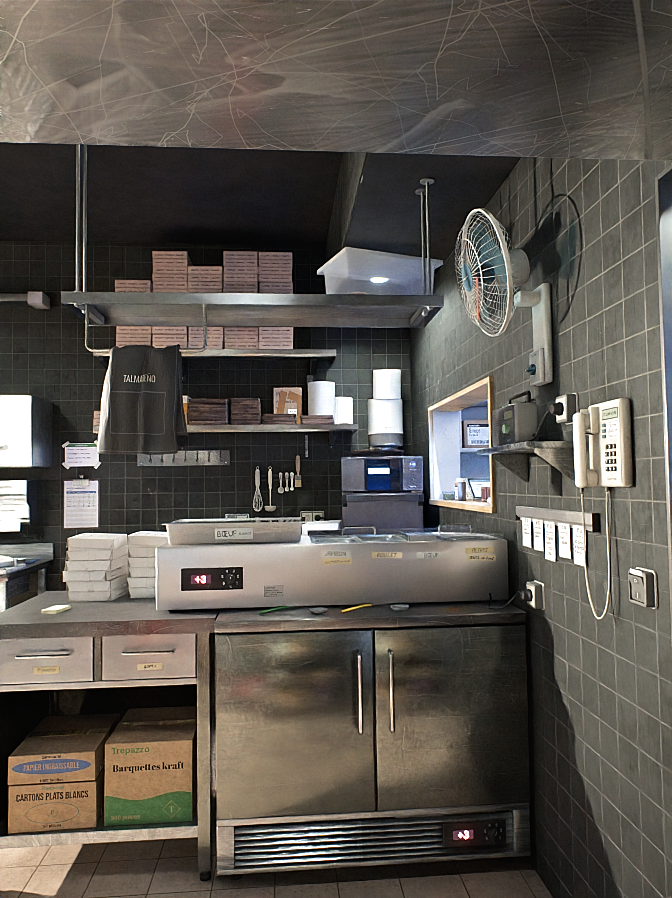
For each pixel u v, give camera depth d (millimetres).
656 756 1546
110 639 2279
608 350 1753
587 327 1872
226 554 2395
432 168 2439
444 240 3171
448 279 3423
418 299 2488
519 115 198
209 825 2275
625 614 1679
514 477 2476
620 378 1692
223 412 3951
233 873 2202
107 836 2248
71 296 2381
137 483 4276
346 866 2234
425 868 2329
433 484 3816
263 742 2219
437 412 3837
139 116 195
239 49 166
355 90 184
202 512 4302
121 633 2259
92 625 2253
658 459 1525
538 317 2150
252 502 4332
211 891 2217
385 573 2439
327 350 4056
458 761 2270
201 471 4314
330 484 4380
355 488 3676
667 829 1504
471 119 200
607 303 1755
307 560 2418
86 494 4238
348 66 173
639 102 192
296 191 3617
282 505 4348
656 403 1530
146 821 2287
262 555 2405
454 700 2279
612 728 1754
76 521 4225
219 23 156
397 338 4464
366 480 3675
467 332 3083
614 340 1720
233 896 2186
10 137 206
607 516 1732
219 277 4024
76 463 4248
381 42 164
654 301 1534
